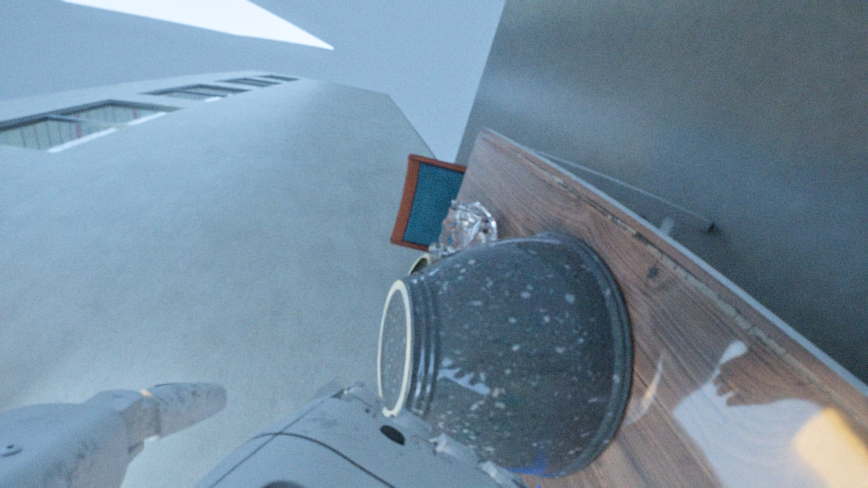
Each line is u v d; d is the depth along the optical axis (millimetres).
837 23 395
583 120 1364
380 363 308
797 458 83
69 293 753
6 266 703
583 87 1372
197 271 1095
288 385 834
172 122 2647
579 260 241
